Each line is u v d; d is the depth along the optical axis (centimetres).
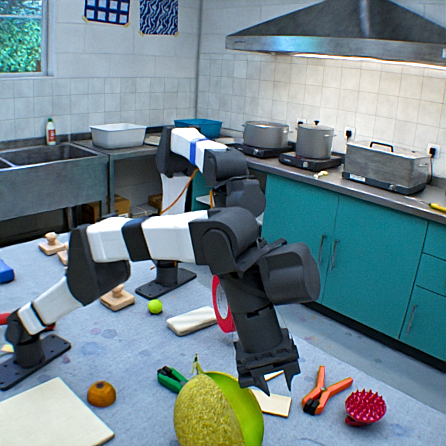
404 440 71.5
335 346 245.4
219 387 63.3
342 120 296.2
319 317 275.5
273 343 54.3
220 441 59.1
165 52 362.1
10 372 81.9
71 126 322.2
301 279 49.3
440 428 73.8
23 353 82.7
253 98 351.0
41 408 73.5
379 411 72.5
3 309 105.5
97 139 305.4
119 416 75.4
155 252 58.5
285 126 316.1
